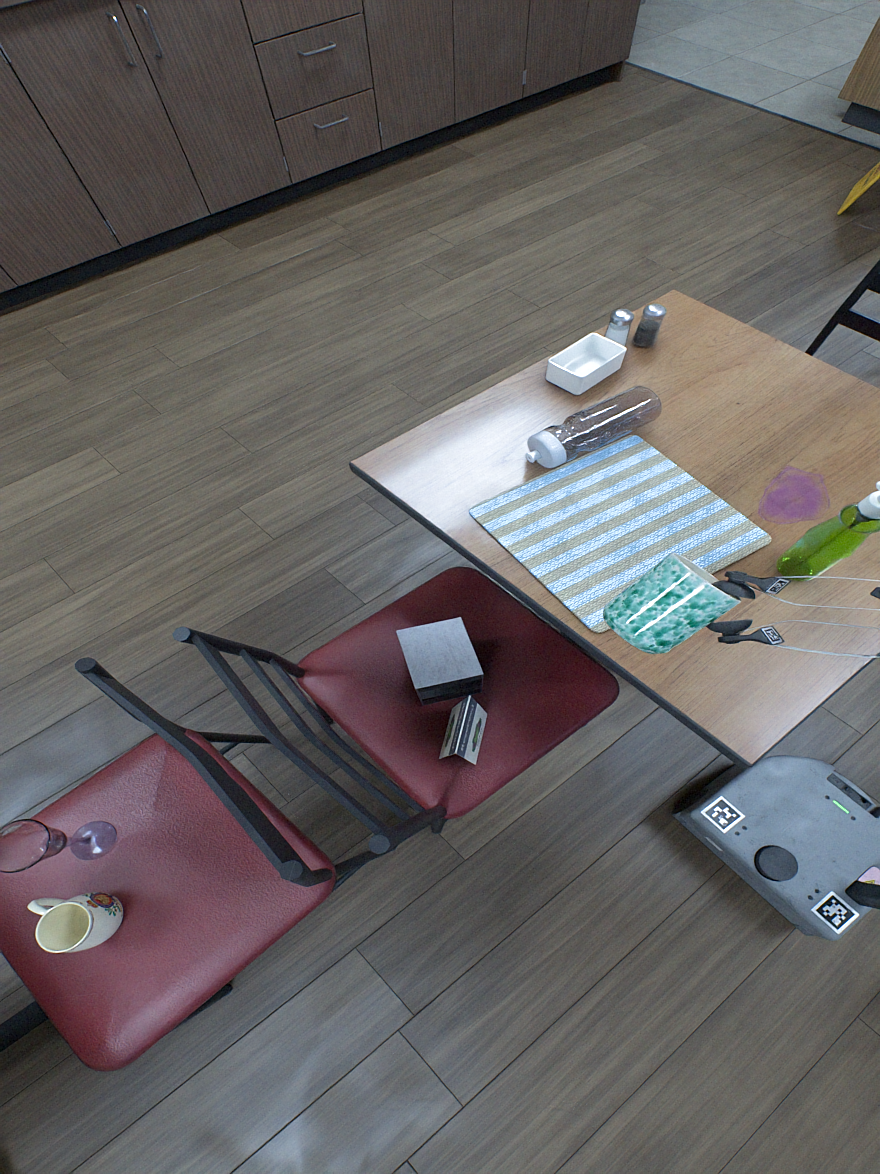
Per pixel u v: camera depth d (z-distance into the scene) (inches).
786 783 49.45
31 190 78.71
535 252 95.39
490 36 99.20
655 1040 46.14
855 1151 42.86
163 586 66.49
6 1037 45.45
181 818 37.26
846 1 141.40
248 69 82.62
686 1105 44.23
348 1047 46.21
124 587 66.50
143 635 63.59
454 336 85.95
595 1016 46.93
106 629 64.01
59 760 57.29
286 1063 45.79
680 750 56.87
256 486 73.17
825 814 48.24
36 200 79.86
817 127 113.01
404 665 41.96
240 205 99.25
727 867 51.92
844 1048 45.72
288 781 56.02
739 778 49.75
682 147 110.34
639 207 101.08
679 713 30.27
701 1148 43.06
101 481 73.90
